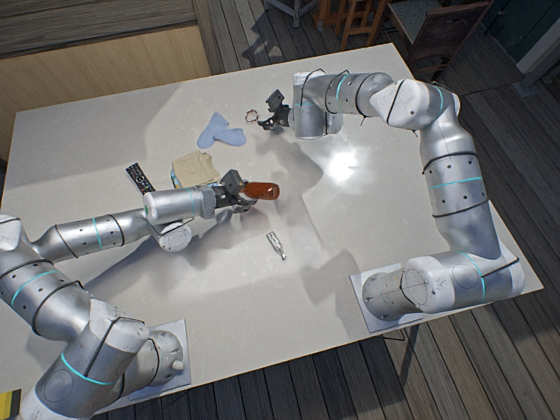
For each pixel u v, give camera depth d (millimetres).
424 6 2093
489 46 2561
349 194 1085
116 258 992
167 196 775
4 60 1322
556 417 1441
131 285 954
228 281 956
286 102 1276
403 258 982
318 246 1003
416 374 1523
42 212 1066
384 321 893
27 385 838
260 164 1144
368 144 1179
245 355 865
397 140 1185
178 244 834
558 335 1594
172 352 823
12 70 1372
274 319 906
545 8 2156
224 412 1463
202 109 1264
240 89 1311
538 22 2239
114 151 1176
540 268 1747
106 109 1269
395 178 1112
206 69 1644
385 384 1506
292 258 986
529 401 1470
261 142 1188
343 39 2458
